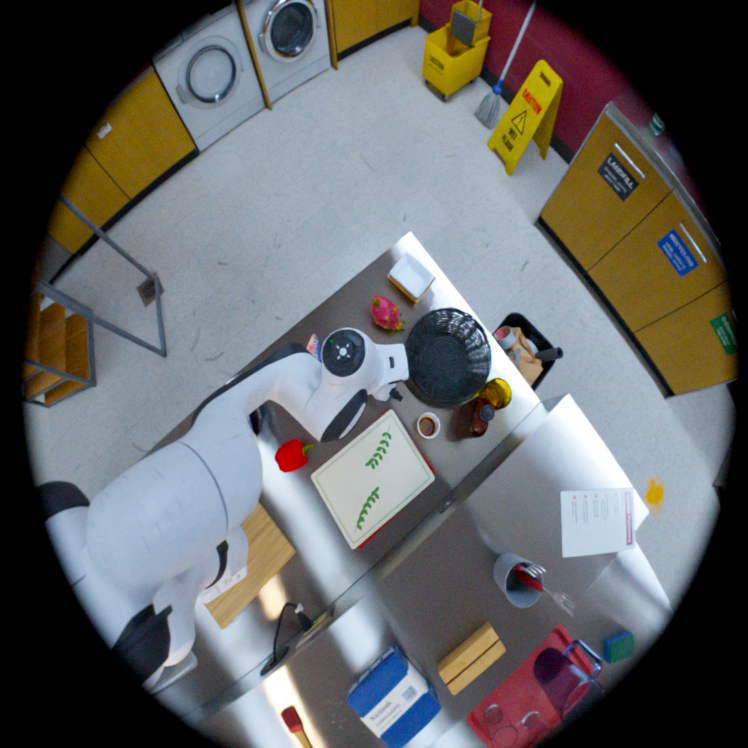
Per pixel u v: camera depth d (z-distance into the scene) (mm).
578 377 1890
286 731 637
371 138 2214
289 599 830
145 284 1992
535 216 2101
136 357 1898
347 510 868
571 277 2017
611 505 737
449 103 2291
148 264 2021
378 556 854
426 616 694
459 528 731
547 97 1697
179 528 264
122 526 232
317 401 504
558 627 795
